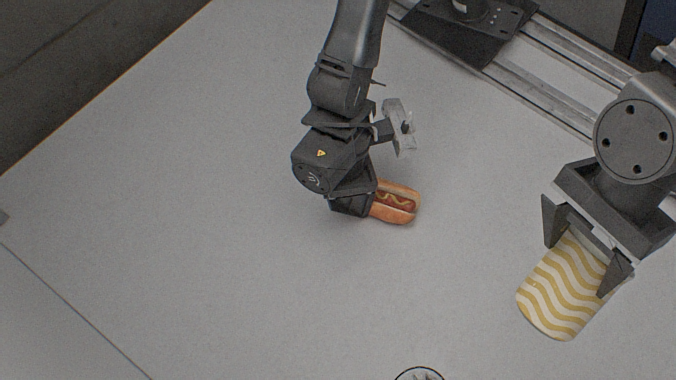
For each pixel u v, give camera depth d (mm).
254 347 944
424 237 1018
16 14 1505
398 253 1007
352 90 778
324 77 773
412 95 1132
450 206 1041
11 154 1693
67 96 1735
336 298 976
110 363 842
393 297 977
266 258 1003
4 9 1476
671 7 1590
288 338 950
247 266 997
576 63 1142
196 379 925
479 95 1132
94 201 1043
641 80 409
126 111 1116
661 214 550
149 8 1794
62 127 1101
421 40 1176
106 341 935
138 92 1132
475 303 973
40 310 826
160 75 1148
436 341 949
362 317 964
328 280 988
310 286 984
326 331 955
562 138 1096
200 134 1097
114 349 927
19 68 1582
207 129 1101
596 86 1141
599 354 942
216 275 991
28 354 645
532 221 1031
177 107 1119
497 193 1051
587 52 1130
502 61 1114
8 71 1564
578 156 1081
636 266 999
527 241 1016
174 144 1088
